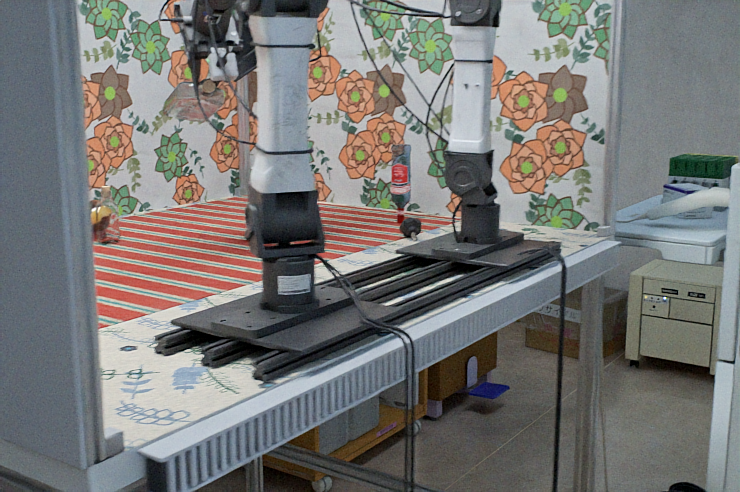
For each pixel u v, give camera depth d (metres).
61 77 0.673
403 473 2.574
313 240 1.081
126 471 0.769
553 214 1.762
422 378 2.832
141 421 0.828
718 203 1.738
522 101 1.759
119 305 1.212
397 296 1.256
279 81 1.002
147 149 1.944
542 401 3.109
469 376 3.036
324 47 2.006
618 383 3.279
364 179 2.004
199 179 2.081
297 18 0.989
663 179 3.571
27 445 0.769
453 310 1.200
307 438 2.397
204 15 1.286
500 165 1.809
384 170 1.969
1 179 0.726
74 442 0.729
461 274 1.385
